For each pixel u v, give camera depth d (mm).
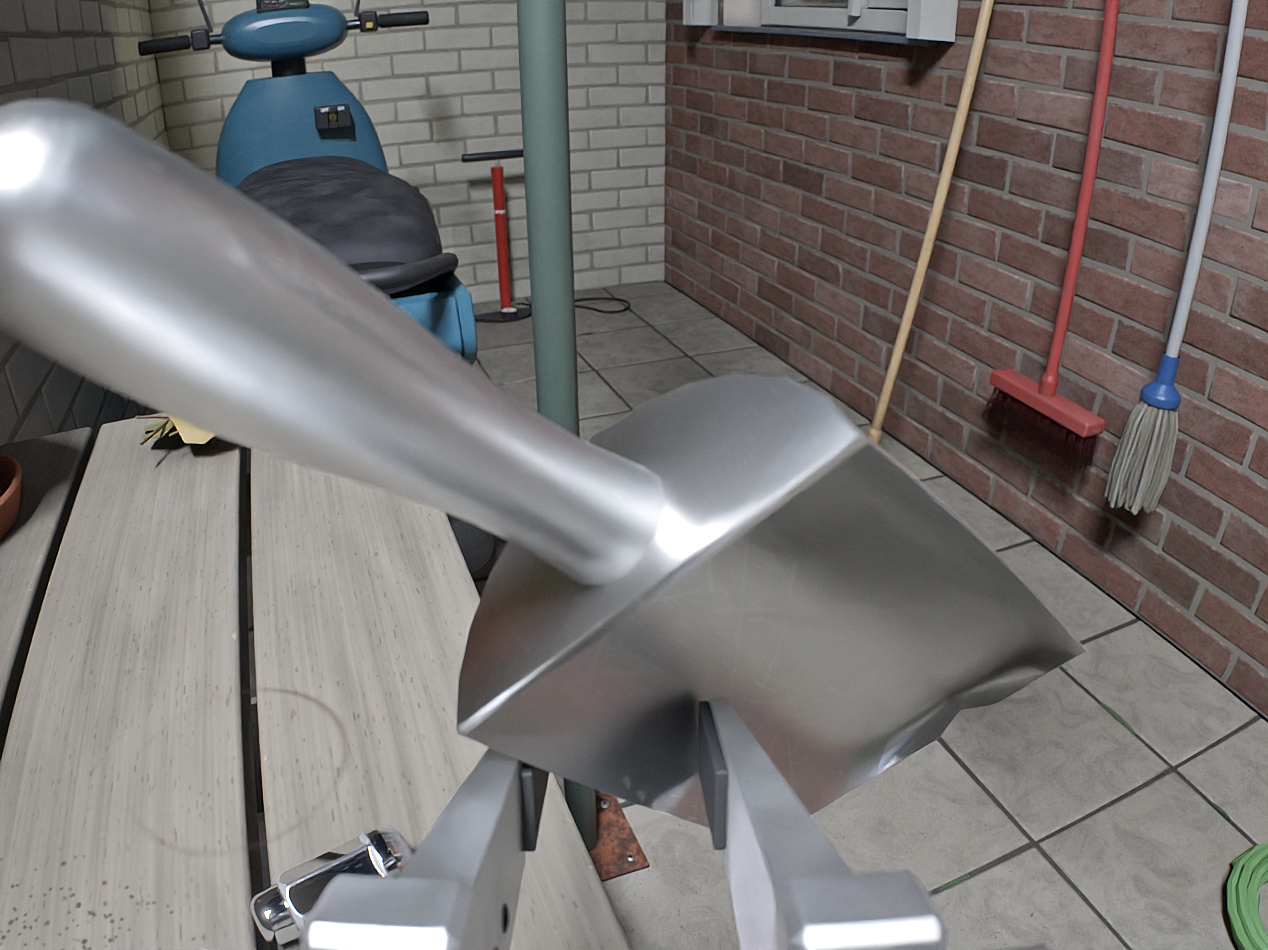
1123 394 1495
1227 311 1249
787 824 107
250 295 72
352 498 453
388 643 351
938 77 1760
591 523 107
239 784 284
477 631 131
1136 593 1545
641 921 1048
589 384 2512
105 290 65
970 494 1958
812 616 173
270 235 75
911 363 2082
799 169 2358
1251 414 1241
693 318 3013
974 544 129
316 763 294
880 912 78
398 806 278
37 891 237
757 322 2774
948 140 1785
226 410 77
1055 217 1555
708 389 119
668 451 119
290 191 1095
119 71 1779
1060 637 172
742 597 162
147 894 241
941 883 1078
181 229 67
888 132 1963
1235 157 1162
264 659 341
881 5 2079
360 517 436
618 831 1165
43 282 62
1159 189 1317
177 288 68
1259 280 1179
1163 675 1404
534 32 641
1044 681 1409
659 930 1036
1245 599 1308
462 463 93
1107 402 1534
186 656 341
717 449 112
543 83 661
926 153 1859
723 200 2816
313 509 443
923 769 1256
